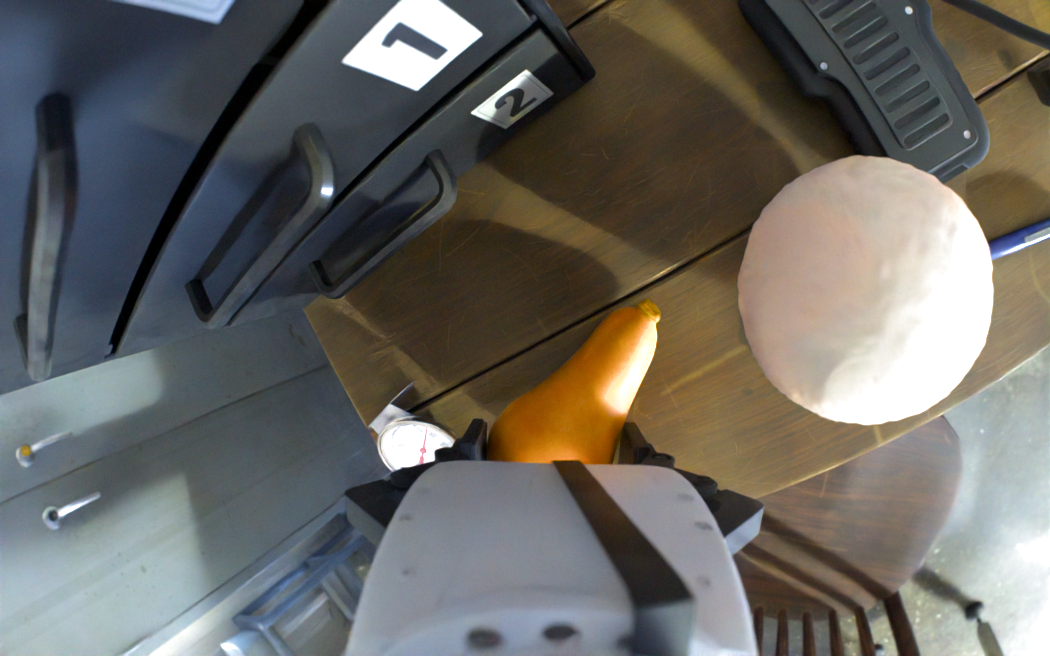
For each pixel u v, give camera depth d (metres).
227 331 1.039
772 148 0.185
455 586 0.083
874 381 0.109
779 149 0.183
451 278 0.272
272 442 1.011
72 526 0.543
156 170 0.098
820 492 0.492
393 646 0.064
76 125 0.066
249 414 0.993
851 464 0.463
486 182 0.249
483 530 0.106
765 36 0.159
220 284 0.191
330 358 0.331
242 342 1.065
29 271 0.089
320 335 0.331
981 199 0.141
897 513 0.446
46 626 0.406
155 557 0.653
